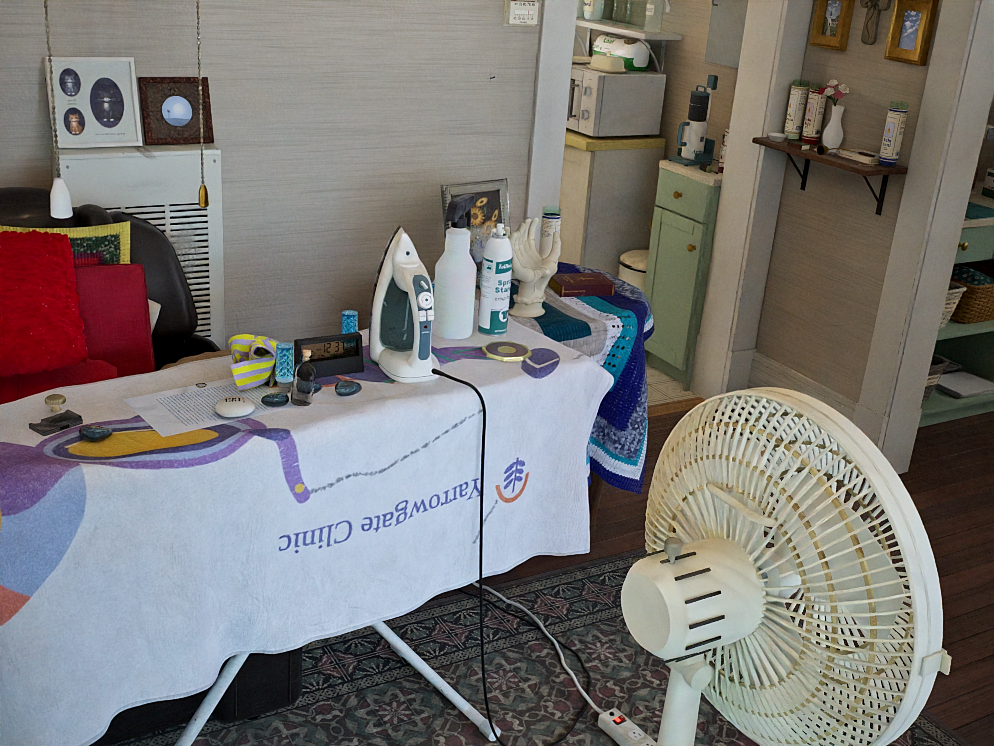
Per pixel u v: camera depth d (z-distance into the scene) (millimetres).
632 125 4847
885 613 1180
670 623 1240
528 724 2628
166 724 2392
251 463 1890
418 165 3414
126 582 1845
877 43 3707
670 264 4541
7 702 1825
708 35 4450
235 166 3135
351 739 2539
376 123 3297
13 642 1784
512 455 2278
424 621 2978
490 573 2368
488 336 2456
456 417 2138
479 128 3471
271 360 2072
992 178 4365
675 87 4858
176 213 2969
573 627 3000
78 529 1767
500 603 3080
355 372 2211
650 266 4648
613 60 4738
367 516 2095
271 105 3123
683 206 4415
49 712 1830
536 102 3516
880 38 3694
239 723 2562
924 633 1179
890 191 3739
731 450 1318
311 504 2000
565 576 3229
